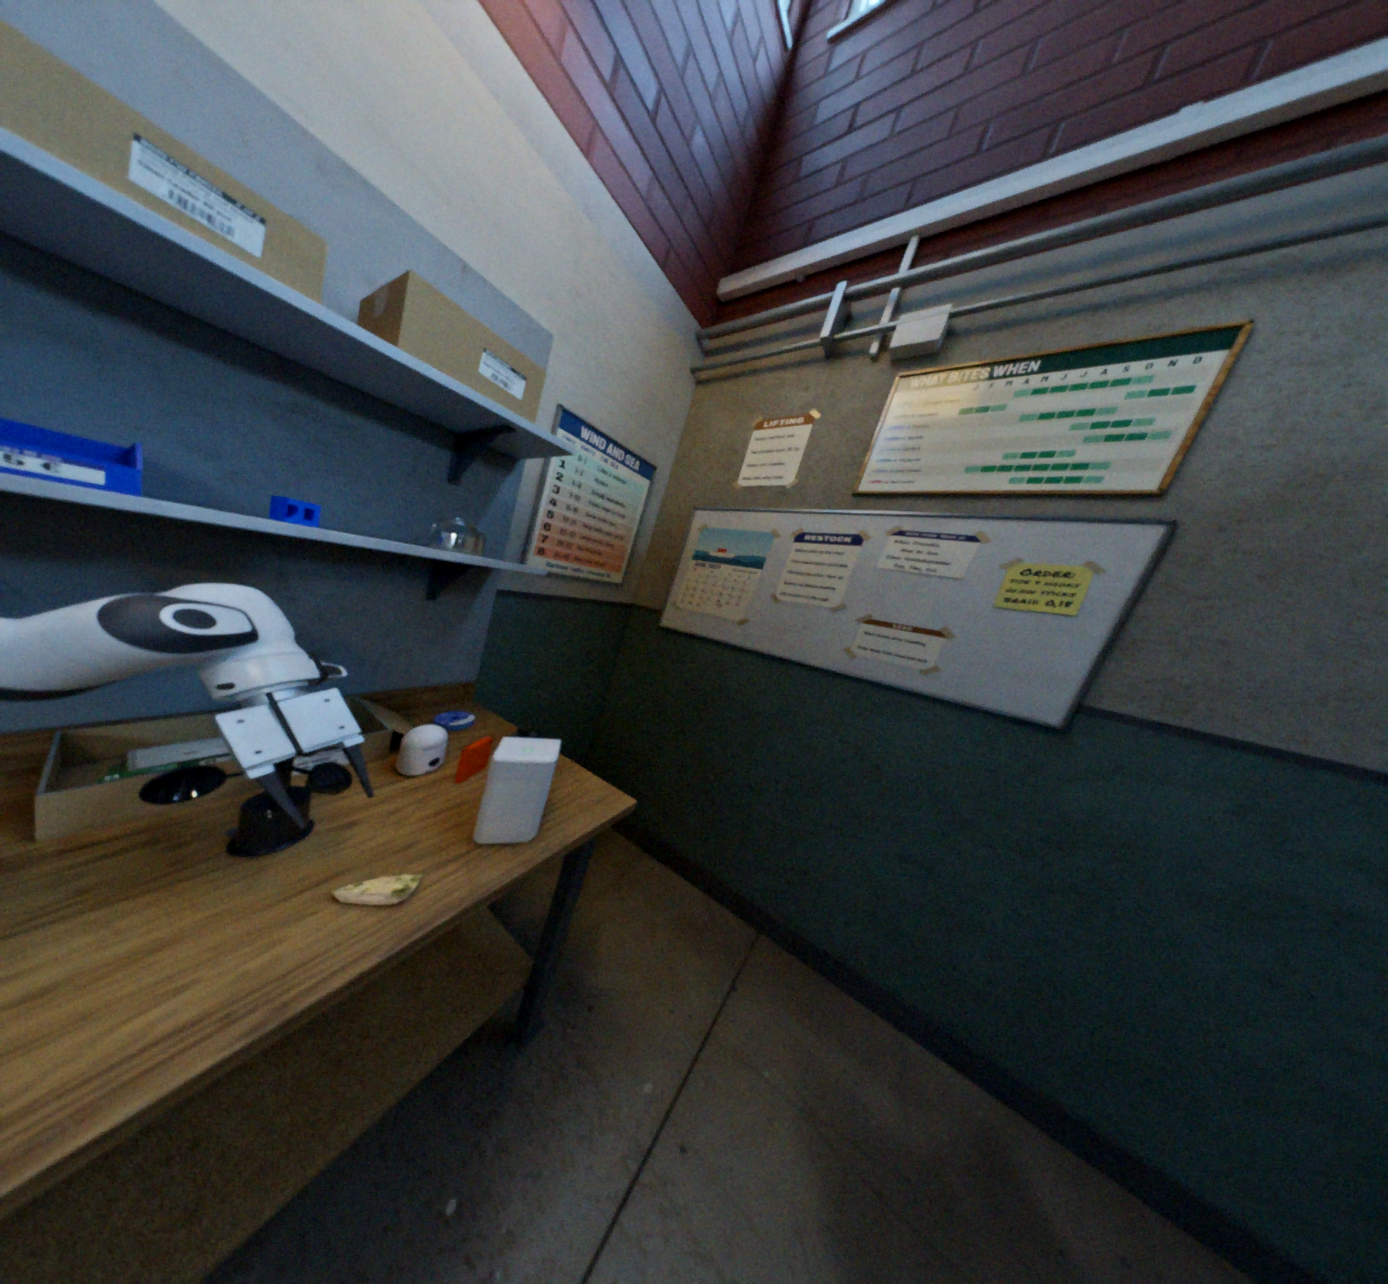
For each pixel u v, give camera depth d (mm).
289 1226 551
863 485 1050
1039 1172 755
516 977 792
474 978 776
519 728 819
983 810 894
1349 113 643
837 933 1069
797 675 1150
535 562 1091
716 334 1261
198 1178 488
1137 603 765
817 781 1109
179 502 559
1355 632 629
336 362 576
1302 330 664
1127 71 791
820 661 1104
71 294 446
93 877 401
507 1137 674
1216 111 699
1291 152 675
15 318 427
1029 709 847
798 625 1143
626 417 1180
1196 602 723
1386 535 615
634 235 991
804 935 1118
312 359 581
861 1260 612
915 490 974
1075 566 810
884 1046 932
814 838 1110
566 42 740
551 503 1065
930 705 958
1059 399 831
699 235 1159
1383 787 612
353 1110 569
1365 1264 611
